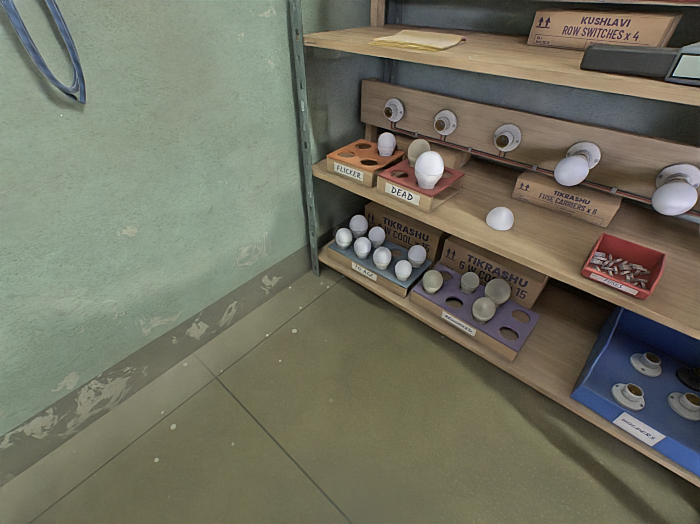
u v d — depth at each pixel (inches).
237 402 33.71
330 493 27.85
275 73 30.80
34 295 23.86
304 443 30.81
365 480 28.59
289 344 39.09
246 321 41.64
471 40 28.16
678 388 30.80
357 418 32.60
